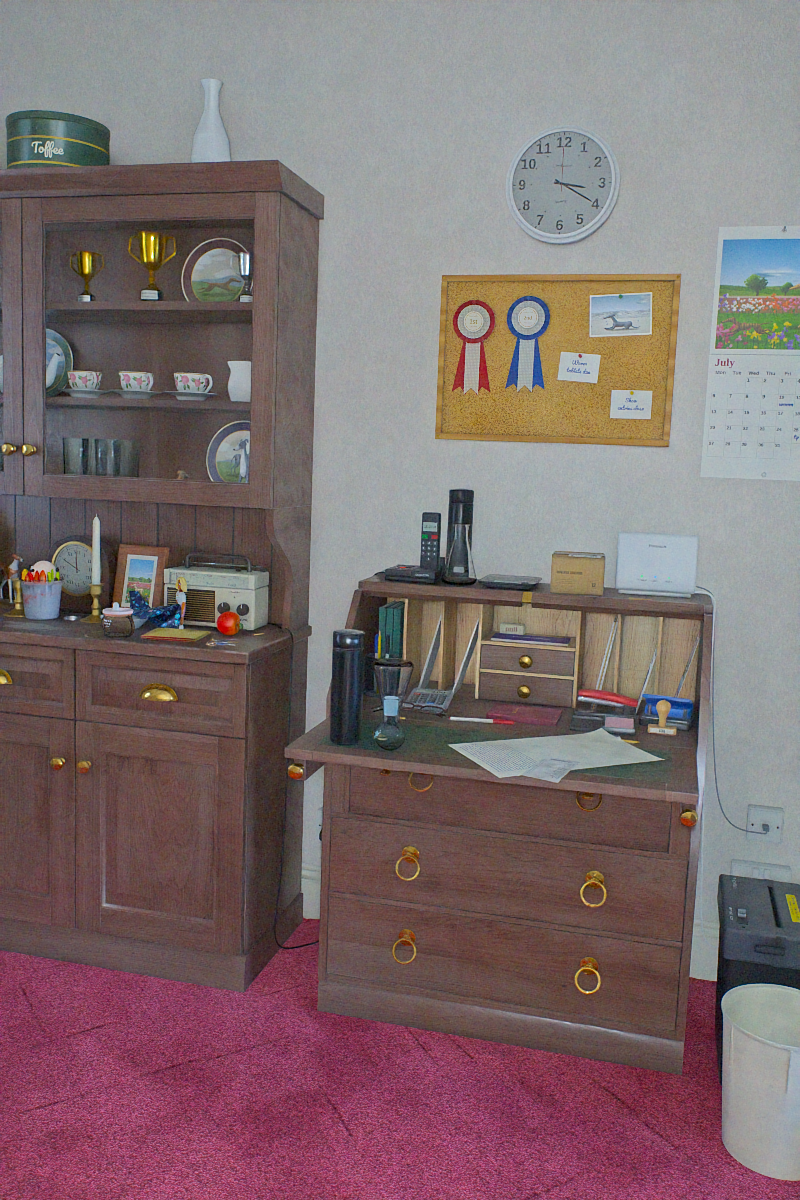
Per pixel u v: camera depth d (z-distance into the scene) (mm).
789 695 2613
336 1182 1922
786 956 2177
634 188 2569
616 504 2666
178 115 2842
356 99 2716
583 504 2687
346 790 2426
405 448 2788
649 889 2273
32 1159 1951
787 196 2485
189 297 2808
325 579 2887
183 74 2826
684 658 2620
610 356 2619
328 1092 2192
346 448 2830
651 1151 2043
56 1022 2417
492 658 2573
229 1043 2359
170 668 2528
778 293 2506
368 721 2332
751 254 2508
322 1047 2358
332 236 2773
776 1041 2152
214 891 2569
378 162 2720
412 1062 2313
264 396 2524
